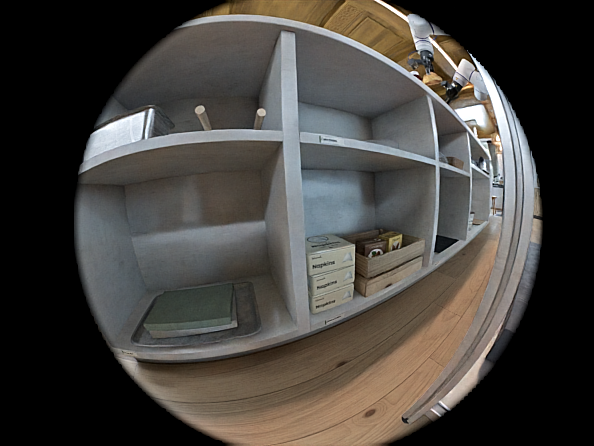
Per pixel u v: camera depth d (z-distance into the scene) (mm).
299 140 354
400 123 740
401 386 286
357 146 420
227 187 666
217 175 640
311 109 758
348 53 380
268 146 368
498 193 3196
